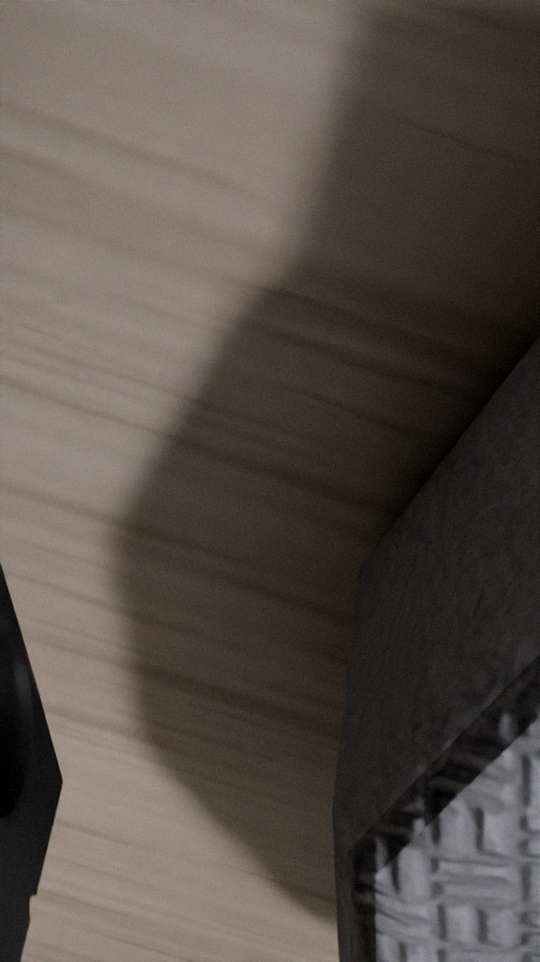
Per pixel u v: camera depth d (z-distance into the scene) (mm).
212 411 93
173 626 107
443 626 78
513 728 71
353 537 99
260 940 134
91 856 129
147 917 134
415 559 86
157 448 96
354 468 94
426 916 82
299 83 77
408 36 75
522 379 80
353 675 88
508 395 81
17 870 58
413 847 79
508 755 72
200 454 96
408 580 85
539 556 70
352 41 75
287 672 109
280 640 107
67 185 84
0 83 80
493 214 81
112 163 83
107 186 84
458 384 89
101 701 115
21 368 94
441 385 89
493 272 83
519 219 81
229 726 114
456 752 74
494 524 77
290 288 86
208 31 76
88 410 95
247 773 118
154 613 107
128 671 112
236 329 89
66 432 97
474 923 81
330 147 80
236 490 97
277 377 91
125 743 118
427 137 78
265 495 97
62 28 78
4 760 60
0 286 90
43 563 105
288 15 75
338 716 111
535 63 75
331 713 111
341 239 83
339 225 83
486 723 72
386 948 85
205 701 113
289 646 107
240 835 123
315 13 75
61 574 106
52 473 99
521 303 84
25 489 101
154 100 80
